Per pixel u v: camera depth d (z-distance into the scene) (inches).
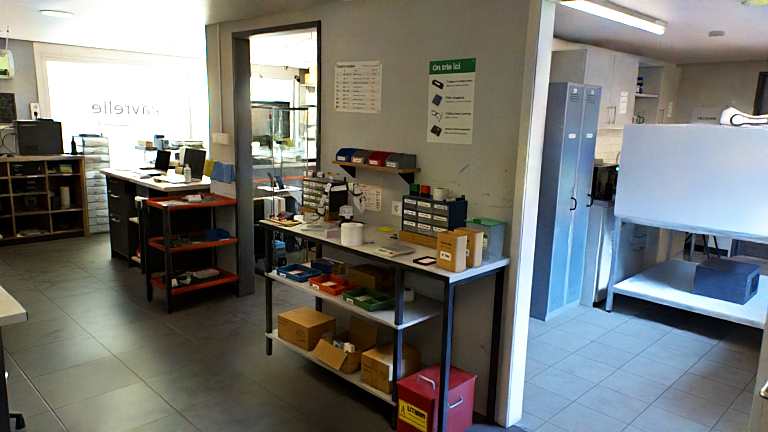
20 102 250.59
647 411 118.92
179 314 164.72
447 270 95.64
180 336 149.24
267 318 137.31
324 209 137.47
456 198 110.19
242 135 172.28
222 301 176.51
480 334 113.00
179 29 190.84
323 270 135.88
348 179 136.69
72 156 244.80
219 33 171.40
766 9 129.43
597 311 178.10
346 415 113.15
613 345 152.17
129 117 285.20
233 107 170.34
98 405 114.82
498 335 108.19
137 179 191.53
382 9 122.16
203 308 170.04
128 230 207.22
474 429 109.67
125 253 211.00
